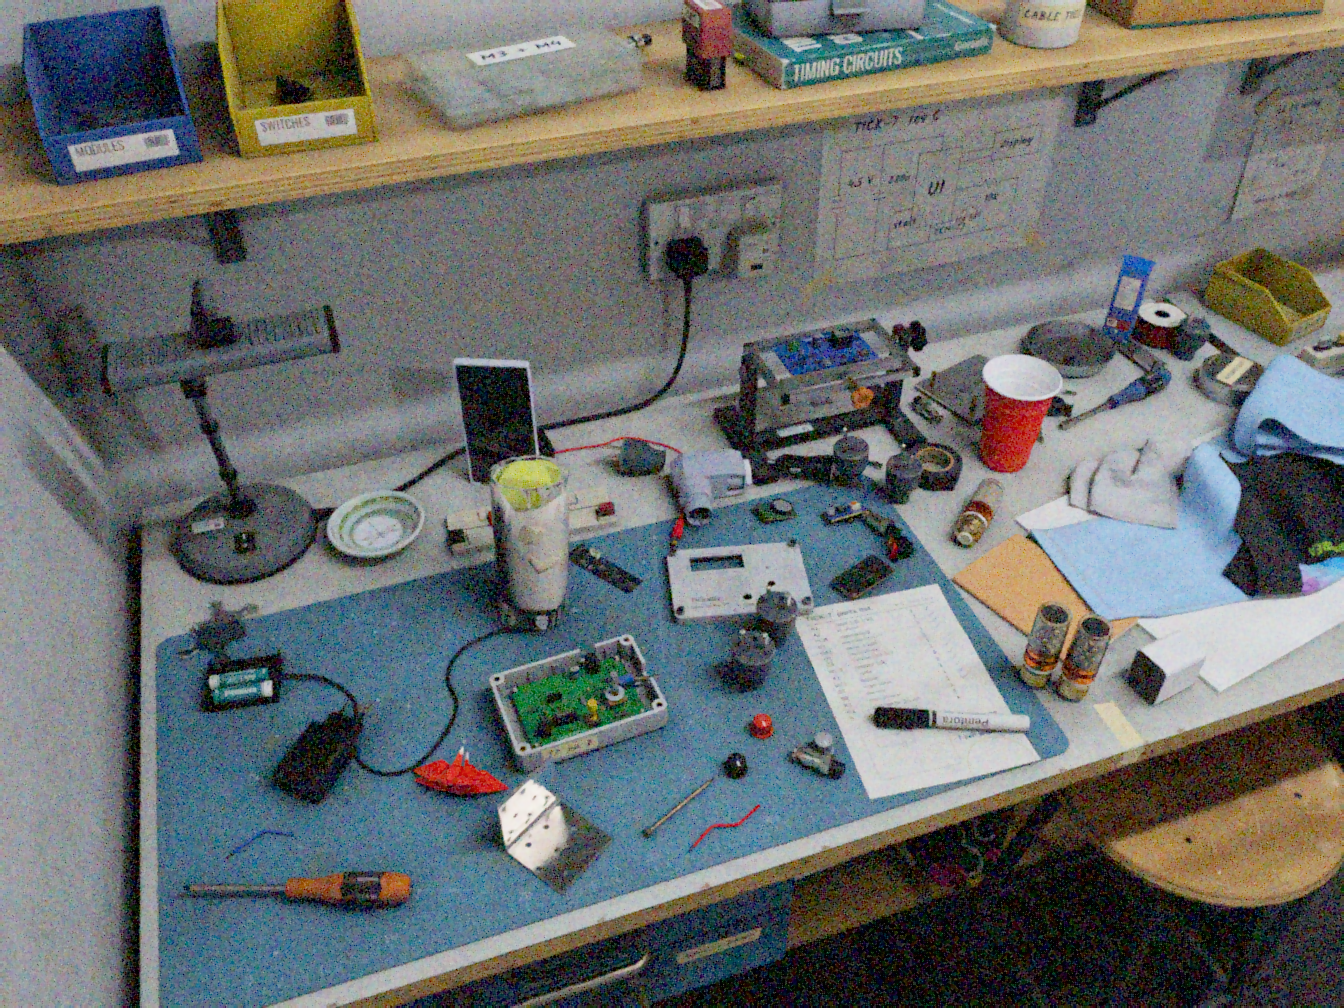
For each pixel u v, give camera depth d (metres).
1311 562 1.069
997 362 1.174
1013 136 1.258
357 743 0.936
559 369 1.254
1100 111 1.277
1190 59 1.000
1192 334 1.326
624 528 1.137
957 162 1.252
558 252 1.161
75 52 0.868
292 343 0.838
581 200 1.133
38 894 0.692
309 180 0.808
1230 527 1.088
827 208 1.236
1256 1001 1.649
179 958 0.794
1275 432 1.197
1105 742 0.935
